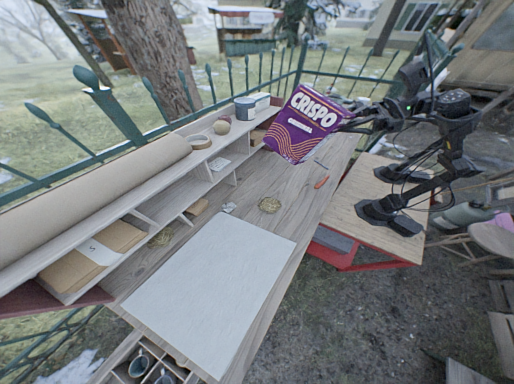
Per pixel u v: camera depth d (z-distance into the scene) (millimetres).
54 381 915
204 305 509
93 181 338
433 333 1090
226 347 446
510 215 1636
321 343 1047
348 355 1012
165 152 432
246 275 569
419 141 2769
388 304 1195
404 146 2654
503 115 3587
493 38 3630
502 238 1107
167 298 519
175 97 1797
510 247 1065
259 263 597
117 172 363
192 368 430
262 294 532
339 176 951
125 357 747
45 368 952
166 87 1696
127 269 590
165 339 454
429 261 1412
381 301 1207
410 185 1017
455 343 1054
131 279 568
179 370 718
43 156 2254
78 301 424
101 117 3139
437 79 1415
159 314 491
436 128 3106
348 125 396
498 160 2441
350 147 1162
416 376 959
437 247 1499
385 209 782
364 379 947
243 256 613
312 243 1357
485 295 1246
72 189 319
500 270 1282
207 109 971
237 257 610
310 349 1027
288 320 1122
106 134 2664
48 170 1969
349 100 1546
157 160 419
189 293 529
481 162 2398
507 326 1059
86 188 329
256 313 497
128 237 466
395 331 1094
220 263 594
